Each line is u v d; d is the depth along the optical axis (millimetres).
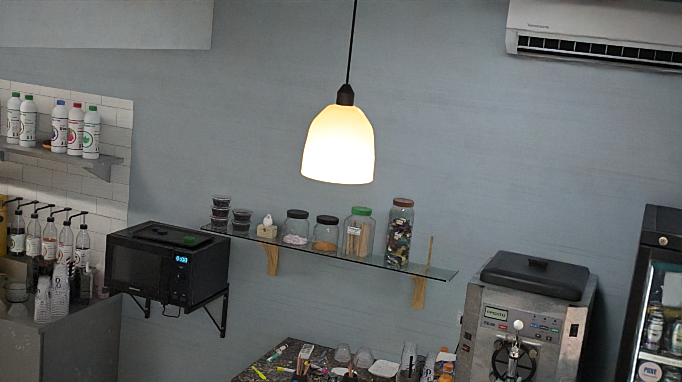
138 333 4555
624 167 3520
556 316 3118
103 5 3305
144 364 4573
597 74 3502
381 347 4049
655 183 3486
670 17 3179
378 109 3869
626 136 3498
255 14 4017
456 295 3871
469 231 3802
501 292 3184
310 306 4153
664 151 3454
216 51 4123
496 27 3620
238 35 4067
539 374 3175
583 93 3533
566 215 3636
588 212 3601
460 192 3789
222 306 4337
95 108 4261
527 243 3716
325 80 3940
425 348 3967
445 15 3691
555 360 3145
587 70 3513
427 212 3860
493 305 3194
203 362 4433
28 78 4556
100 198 4506
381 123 3874
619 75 3471
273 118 4068
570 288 3174
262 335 4278
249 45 4054
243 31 4054
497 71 3647
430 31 3726
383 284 3994
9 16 2852
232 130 4158
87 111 4449
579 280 3286
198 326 4409
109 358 4539
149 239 4035
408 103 3813
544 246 3691
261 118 4091
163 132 4303
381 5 3788
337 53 3898
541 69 3579
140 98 4321
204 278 4034
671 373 3180
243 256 4247
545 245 3689
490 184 3734
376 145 3899
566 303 3139
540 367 3170
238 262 4263
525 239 3716
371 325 4050
